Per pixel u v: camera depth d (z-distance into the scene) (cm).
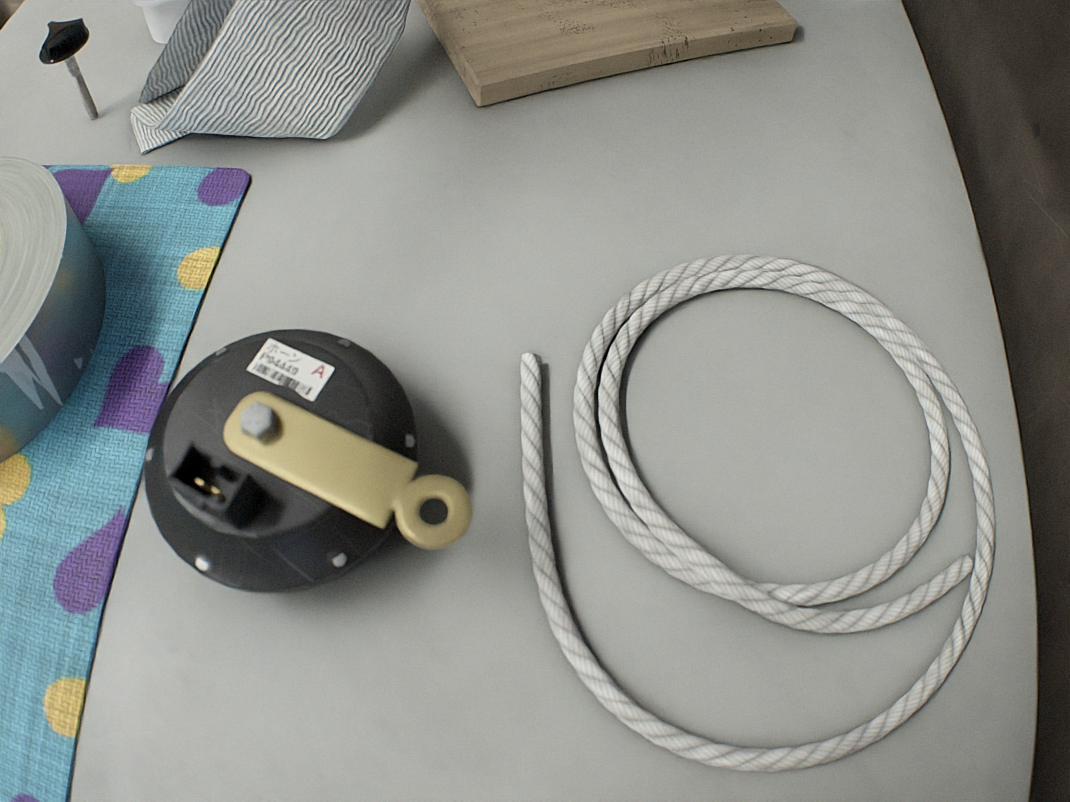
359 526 24.2
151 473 24.9
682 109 37.6
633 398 29.9
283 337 27.4
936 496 27.5
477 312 31.5
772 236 33.9
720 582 25.3
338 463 23.5
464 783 23.3
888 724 23.5
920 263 33.6
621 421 29.5
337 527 23.7
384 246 33.0
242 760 23.3
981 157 36.8
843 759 23.7
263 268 32.4
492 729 24.2
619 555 27.1
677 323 31.6
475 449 28.8
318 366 25.4
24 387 26.3
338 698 24.5
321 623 25.6
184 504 23.2
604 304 31.9
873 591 26.5
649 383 30.3
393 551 26.9
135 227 33.1
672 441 29.1
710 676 25.1
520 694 24.8
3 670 23.7
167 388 29.4
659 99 37.9
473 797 23.1
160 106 35.4
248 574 23.4
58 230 27.5
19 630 24.5
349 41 33.6
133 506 27.2
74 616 24.9
